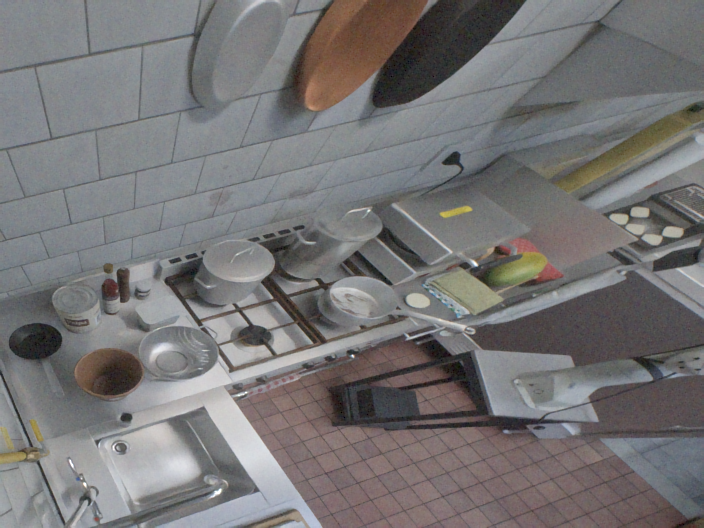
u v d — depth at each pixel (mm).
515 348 1427
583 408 957
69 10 362
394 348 1861
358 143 724
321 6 435
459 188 863
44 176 559
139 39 409
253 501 751
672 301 1012
